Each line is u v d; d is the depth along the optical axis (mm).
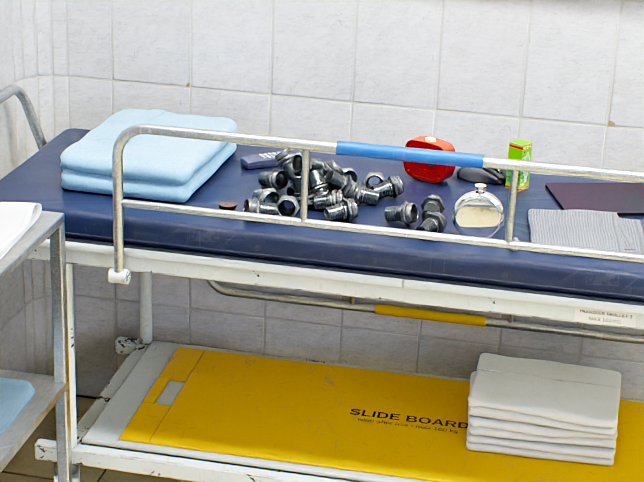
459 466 3046
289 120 3428
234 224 2856
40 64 3478
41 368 3769
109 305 3712
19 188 3005
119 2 3405
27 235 2601
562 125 3300
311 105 3404
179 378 3379
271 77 3400
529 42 3245
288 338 3643
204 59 3415
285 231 2829
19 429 2648
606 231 2867
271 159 3190
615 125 3276
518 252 2766
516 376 3179
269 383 3374
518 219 2950
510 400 3071
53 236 2715
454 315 3486
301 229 2841
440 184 3136
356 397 3324
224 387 3345
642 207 3023
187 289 3650
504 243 2663
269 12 3341
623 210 3001
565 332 3441
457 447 3122
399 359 3602
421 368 3599
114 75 3476
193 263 2841
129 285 3679
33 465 3481
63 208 2898
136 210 2904
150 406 3243
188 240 2848
